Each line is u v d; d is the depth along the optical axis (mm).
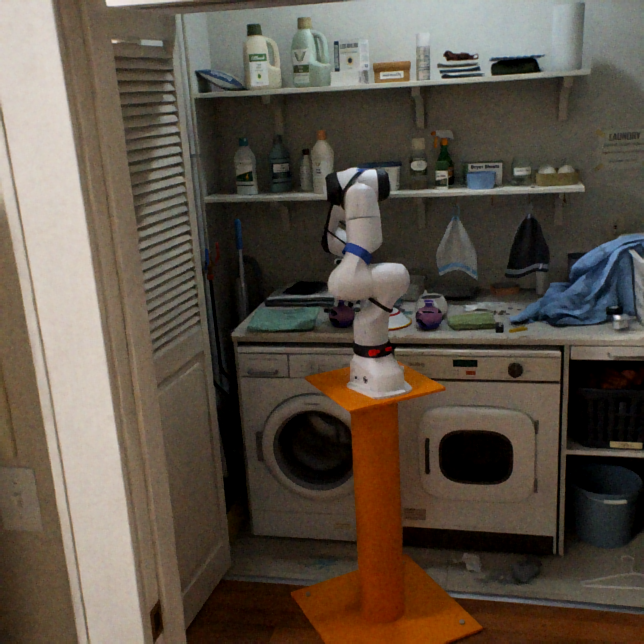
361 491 2623
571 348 2832
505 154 3339
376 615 2738
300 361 3034
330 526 3231
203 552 2886
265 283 3721
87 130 1101
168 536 1384
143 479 1282
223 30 3419
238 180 3374
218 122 3540
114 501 1239
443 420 2953
